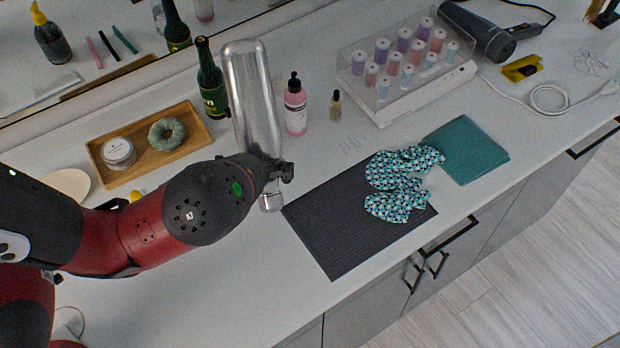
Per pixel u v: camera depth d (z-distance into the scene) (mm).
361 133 1202
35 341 604
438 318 1825
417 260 1257
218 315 969
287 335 969
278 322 961
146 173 1141
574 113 1231
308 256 1033
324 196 1107
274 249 1042
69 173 1134
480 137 1182
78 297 990
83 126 1162
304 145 1185
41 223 499
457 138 1182
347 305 1176
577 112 1232
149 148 1178
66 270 564
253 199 688
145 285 1002
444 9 1375
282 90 1277
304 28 1351
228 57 863
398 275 1255
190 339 945
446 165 1143
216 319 965
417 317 1827
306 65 1324
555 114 1216
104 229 596
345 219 1076
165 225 576
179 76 1225
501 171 1142
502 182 1126
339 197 1106
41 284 631
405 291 1447
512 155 1165
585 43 1361
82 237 557
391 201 1068
